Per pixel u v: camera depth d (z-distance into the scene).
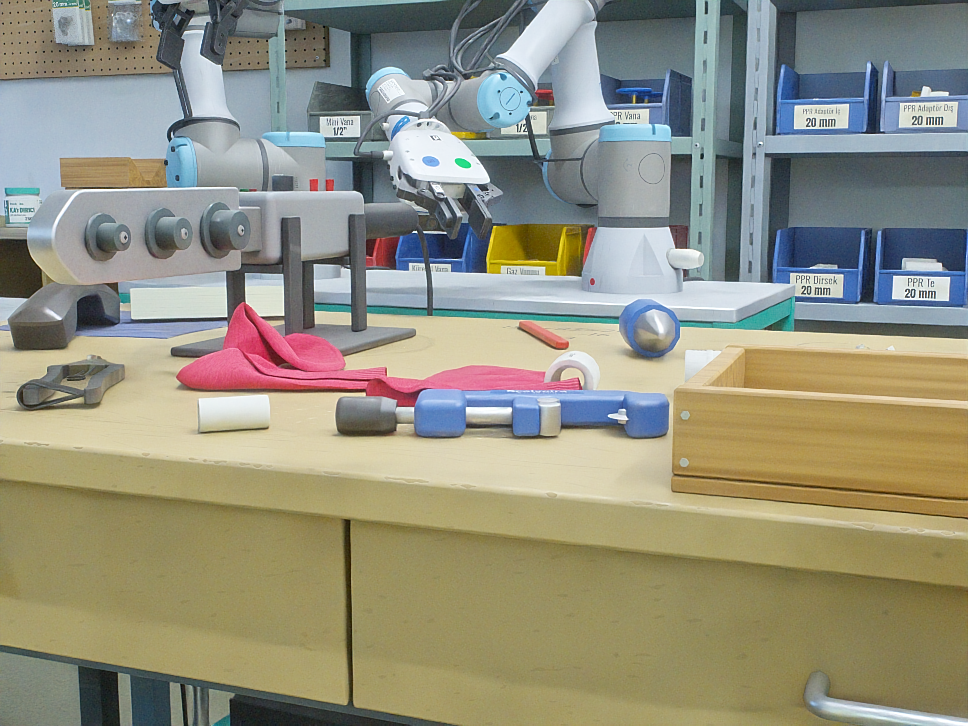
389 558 0.610
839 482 0.524
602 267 1.449
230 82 2.858
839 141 2.004
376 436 0.675
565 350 1.030
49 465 0.657
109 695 1.500
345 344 1.009
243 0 1.342
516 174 2.628
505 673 0.595
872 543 0.501
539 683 0.589
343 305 1.473
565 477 0.580
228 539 0.645
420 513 0.577
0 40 3.059
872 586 0.523
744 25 2.401
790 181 2.418
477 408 0.676
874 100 2.180
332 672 0.633
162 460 0.629
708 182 2.089
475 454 0.630
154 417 0.731
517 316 1.374
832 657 0.534
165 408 0.760
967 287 1.975
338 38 2.738
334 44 2.744
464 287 1.530
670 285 1.447
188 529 0.654
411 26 2.576
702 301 1.344
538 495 0.554
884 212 2.361
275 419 0.724
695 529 0.528
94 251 0.771
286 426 0.703
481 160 2.615
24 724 2.188
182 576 0.660
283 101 2.371
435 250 2.518
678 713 0.565
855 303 2.042
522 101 1.378
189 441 0.662
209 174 1.581
